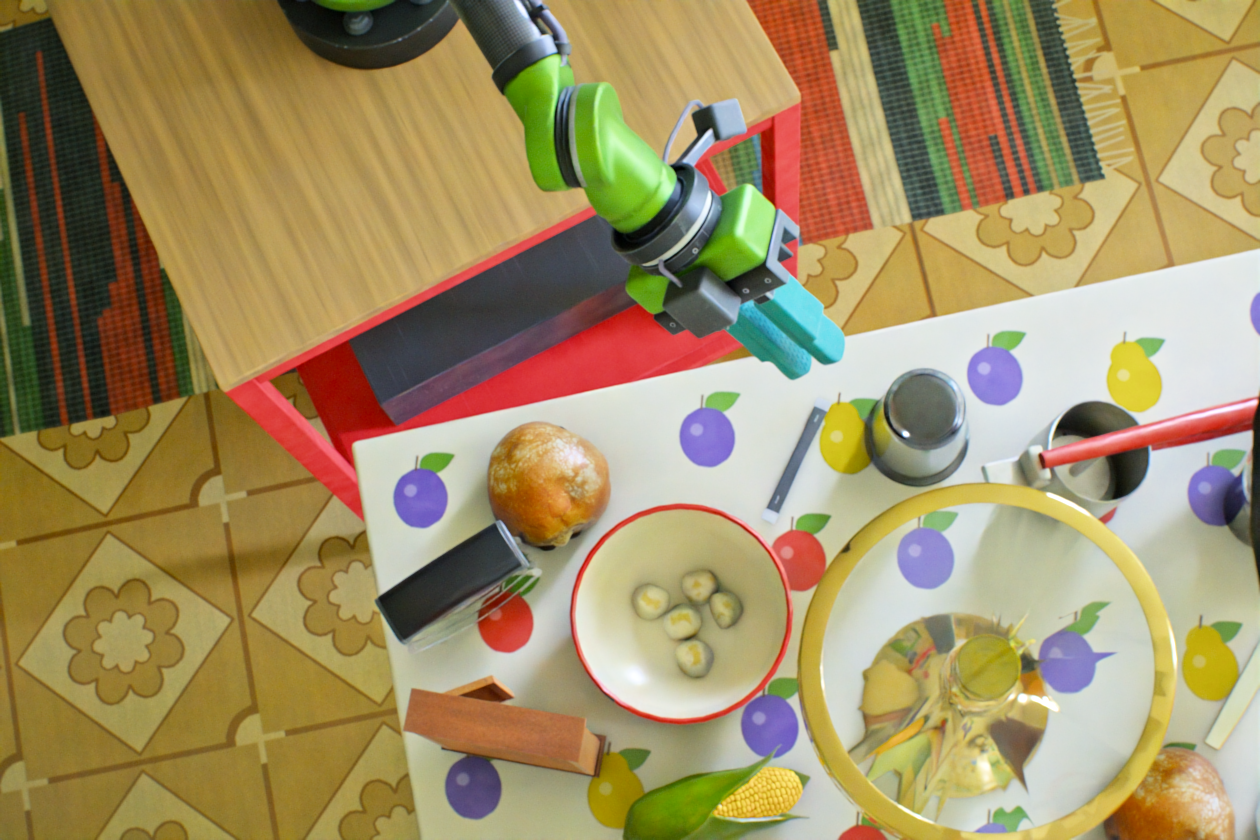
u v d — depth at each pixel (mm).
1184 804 1479
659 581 1609
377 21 1677
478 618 1615
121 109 1726
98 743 2384
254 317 1671
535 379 2290
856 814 1557
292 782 2356
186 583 2422
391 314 1698
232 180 1702
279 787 2356
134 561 2433
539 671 1601
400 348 2204
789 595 1541
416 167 1692
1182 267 1642
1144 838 1486
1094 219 2447
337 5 1637
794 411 1636
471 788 1583
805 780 1561
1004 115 2483
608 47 1705
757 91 1686
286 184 1697
